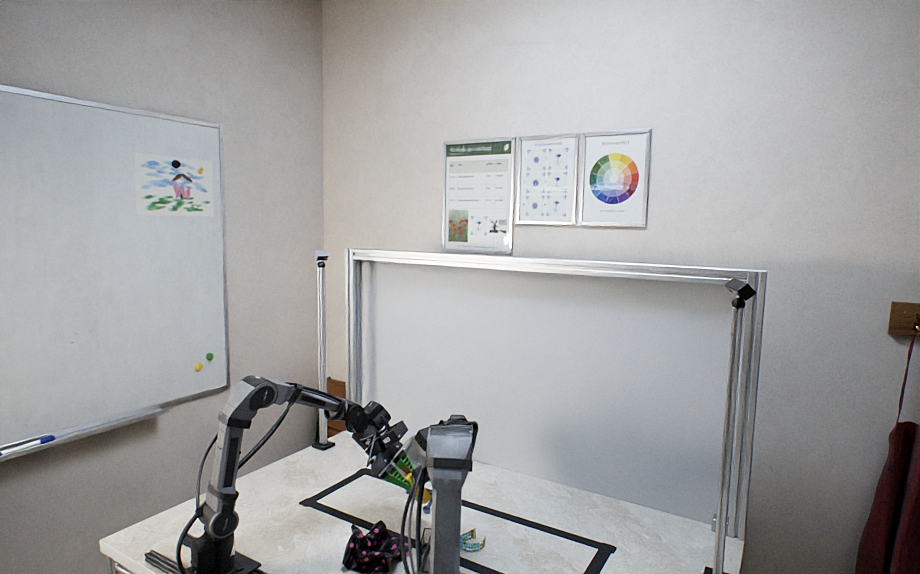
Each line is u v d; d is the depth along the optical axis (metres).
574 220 2.021
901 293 1.557
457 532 0.948
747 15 1.691
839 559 1.692
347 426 1.438
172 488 2.116
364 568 1.307
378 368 2.107
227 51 2.175
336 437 2.099
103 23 1.792
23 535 1.711
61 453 1.782
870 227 1.580
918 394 1.558
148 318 1.977
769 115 1.684
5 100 1.581
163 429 2.068
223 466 1.217
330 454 1.946
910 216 1.533
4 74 1.585
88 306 1.806
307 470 1.818
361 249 2.046
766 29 1.669
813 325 1.673
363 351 2.138
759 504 1.794
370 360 2.124
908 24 1.500
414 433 2.045
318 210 2.650
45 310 1.703
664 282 1.542
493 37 2.136
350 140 2.553
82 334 1.797
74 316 1.773
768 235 1.714
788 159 1.669
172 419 2.096
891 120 1.536
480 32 2.163
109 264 1.851
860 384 1.625
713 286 1.477
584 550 1.401
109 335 1.868
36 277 1.677
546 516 1.561
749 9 1.687
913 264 1.538
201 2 2.069
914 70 1.502
